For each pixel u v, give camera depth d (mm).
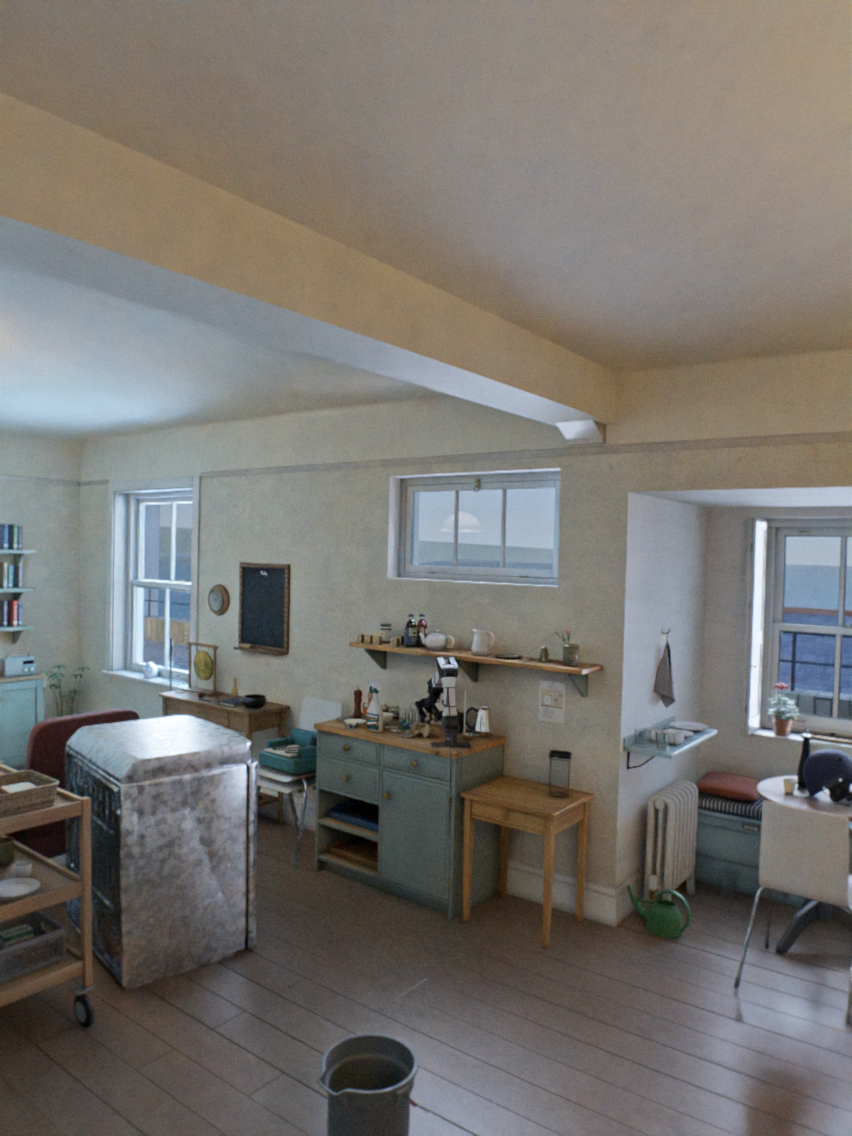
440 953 3609
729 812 4349
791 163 1757
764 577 4768
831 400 3328
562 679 4107
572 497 4071
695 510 4697
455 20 1312
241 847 3503
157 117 1638
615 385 3914
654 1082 2697
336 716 4922
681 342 3315
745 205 1988
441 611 4572
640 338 3278
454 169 1857
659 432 3792
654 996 3260
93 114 1623
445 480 4676
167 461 6158
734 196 1940
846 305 2737
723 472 3609
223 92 1544
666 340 3293
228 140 1736
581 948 3679
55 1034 2870
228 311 2204
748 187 1888
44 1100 2502
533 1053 2865
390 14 1300
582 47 1375
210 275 1967
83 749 3541
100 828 3360
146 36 1362
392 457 4790
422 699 4457
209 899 3407
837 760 3592
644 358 3609
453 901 3948
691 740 4091
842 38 1304
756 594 4650
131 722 3874
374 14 1301
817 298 2679
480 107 1585
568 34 1340
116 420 5761
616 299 2785
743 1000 3226
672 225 2134
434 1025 3035
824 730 4624
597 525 3988
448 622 4542
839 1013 3114
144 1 1267
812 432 3375
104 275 1912
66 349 3661
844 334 3092
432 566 4742
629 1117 2517
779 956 3596
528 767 4228
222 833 3440
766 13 1255
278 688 5397
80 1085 2590
